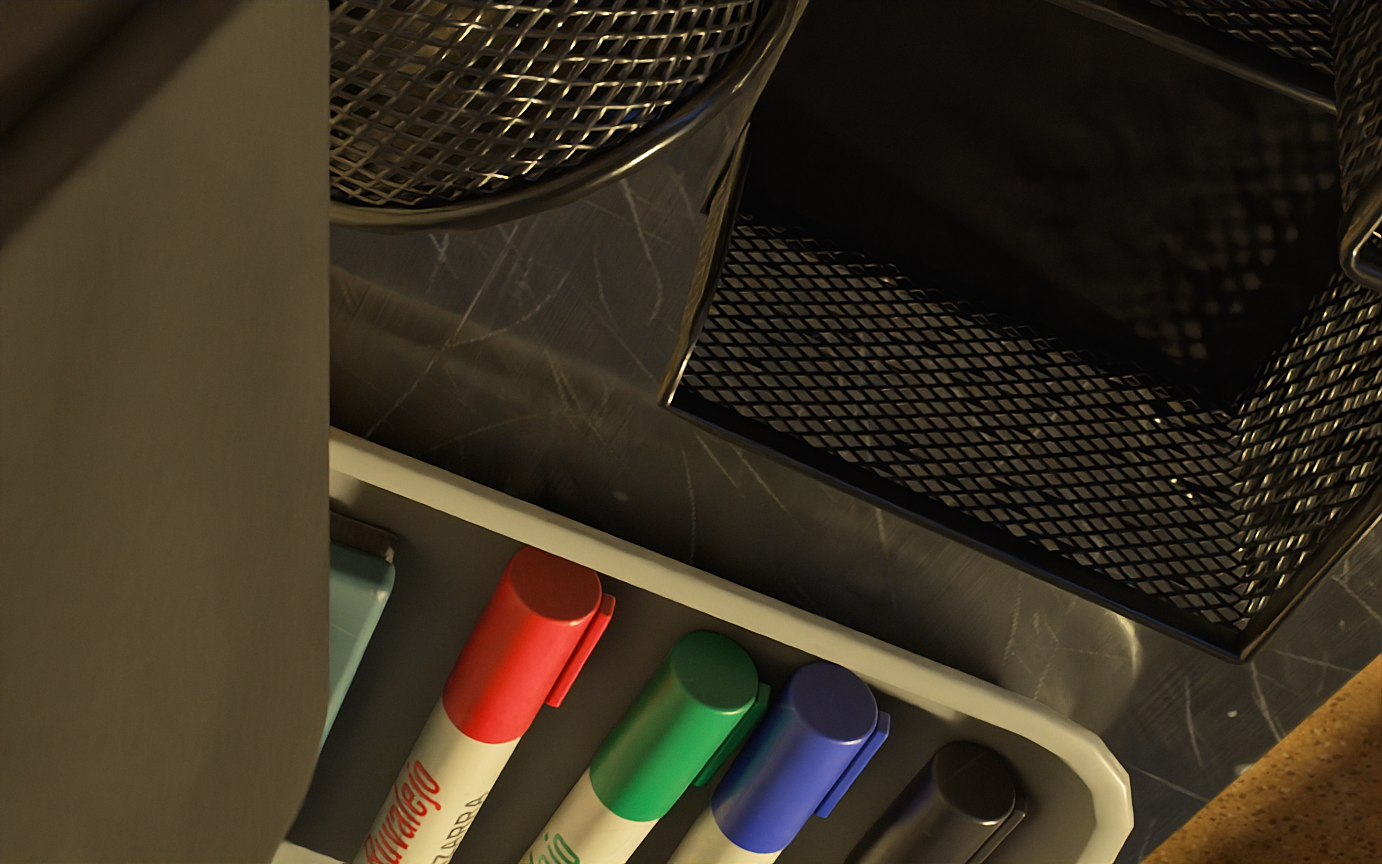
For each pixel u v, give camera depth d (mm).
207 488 64
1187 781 509
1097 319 422
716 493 467
